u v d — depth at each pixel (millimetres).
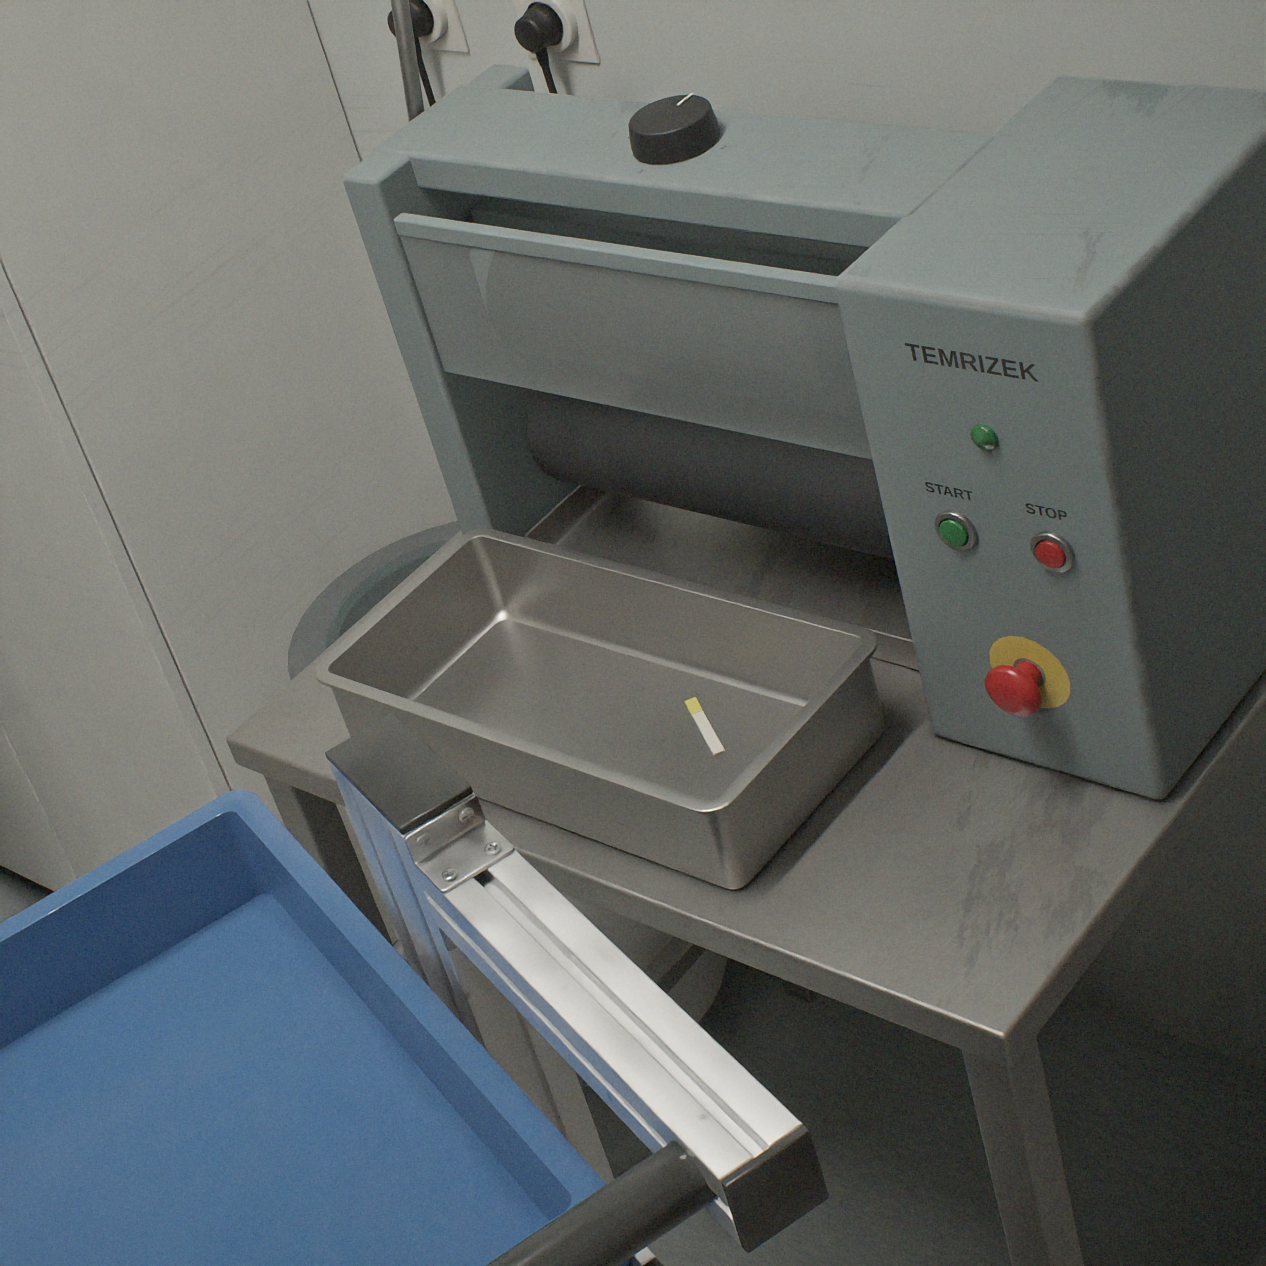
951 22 1840
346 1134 1184
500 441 1962
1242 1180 2237
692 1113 932
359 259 2463
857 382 1520
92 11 2159
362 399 2506
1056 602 1517
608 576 1823
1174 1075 2358
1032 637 1551
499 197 1778
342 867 1990
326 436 2479
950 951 1513
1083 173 1500
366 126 2401
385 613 1856
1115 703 1535
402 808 1102
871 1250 2291
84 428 2247
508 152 1769
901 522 1570
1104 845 1550
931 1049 2473
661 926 1638
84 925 1306
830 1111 2444
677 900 1622
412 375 1918
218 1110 1224
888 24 1882
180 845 1316
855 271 1481
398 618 1866
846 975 1522
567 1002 1001
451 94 1890
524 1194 1121
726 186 1622
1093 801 1586
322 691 1941
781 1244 2326
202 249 2308
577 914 1043
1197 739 1579
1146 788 1563
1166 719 1539
